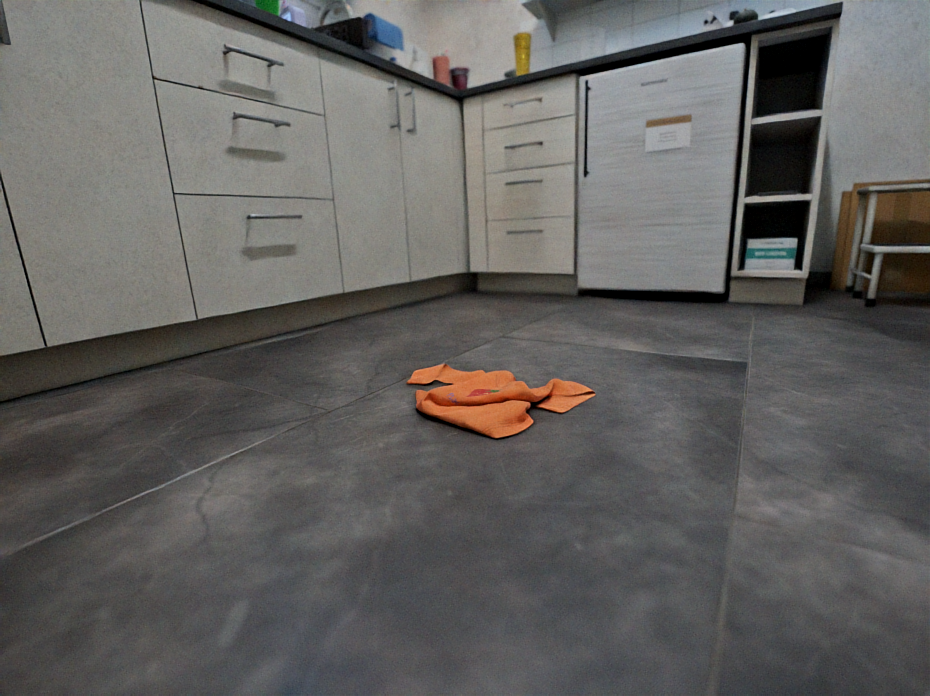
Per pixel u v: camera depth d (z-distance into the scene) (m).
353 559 0.408
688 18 1.909
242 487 0.536
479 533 0.437
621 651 0.306
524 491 0.504
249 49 1.172
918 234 1.651
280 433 0.686
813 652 0.295
